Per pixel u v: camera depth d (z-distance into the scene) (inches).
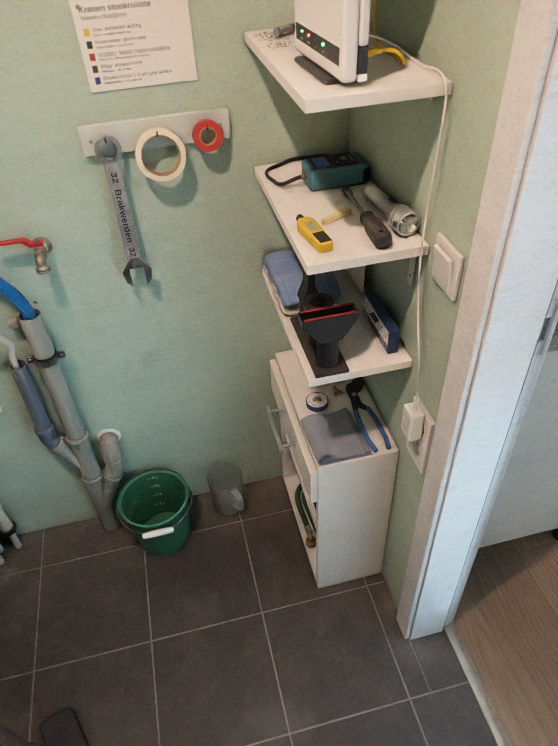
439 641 62.11
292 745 55.59
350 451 53.21
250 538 72.39
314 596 66.45
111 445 65.13
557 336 43.15
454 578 54.88
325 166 44.99
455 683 58.96
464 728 55.96
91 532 74.07
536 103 25.58
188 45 42.91
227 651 62.33
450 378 38.82
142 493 72.16
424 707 57.47
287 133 49.03
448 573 53.87
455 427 39.74
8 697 59.90
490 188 29.86
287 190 46.25
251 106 46.91
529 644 61.46
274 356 65.00
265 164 50.33
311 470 53.16
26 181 46.56
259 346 63.53
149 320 57.95
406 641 62.26
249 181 50.99
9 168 45.63
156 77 43.79
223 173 49.97
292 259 53.57
